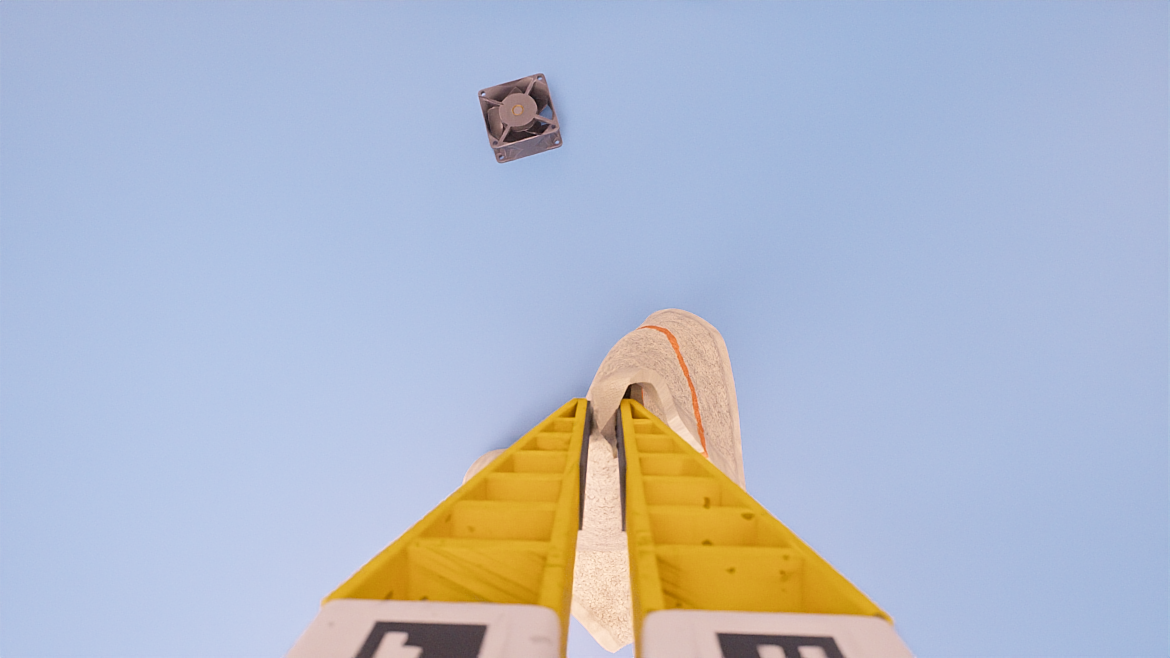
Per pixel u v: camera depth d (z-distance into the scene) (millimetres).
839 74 514
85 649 439
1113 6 509
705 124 512
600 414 177
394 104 546
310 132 546
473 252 499
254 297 505
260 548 448
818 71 517
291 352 489
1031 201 469
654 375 184
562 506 104
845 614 77
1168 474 408
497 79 544
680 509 104
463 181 518
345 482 456
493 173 518
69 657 439
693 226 488
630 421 162
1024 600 395
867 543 413
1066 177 471
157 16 600
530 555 89
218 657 430
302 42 575
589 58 541
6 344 514
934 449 425
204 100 566
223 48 581
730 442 261
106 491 471
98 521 465
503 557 89
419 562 90
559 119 526
